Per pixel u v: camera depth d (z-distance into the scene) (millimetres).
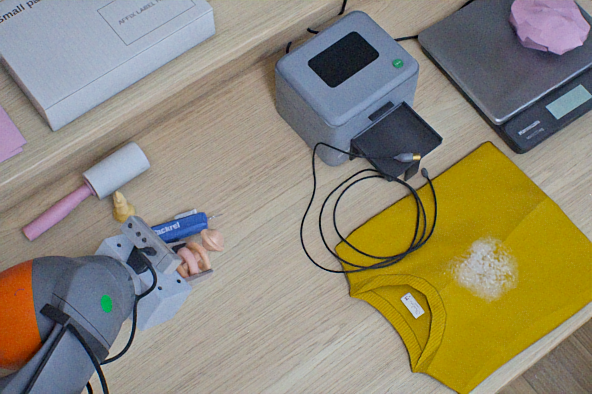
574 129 1682
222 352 1463
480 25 1742
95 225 1571
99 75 1109
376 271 1513
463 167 1614
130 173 1581
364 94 1541
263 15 1226
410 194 1590
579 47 1720
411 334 1465
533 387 2346
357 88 1547
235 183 1616
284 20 1223
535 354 1469
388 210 1572
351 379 1444
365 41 1596
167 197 1600
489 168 1610
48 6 1160
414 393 1435
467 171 1609
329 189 1613
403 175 1629
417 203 1572
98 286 1087
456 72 1687
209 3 1235
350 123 1534
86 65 1116
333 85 1549
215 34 1209
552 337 1484
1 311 1062
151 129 1669
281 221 1580
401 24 1797
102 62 1118
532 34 1680
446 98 1712
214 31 1203
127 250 1277
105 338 1078
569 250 1538
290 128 1674
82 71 1111
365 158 1645
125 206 1562
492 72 1688
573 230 1562
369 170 1570
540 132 1636
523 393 2338
